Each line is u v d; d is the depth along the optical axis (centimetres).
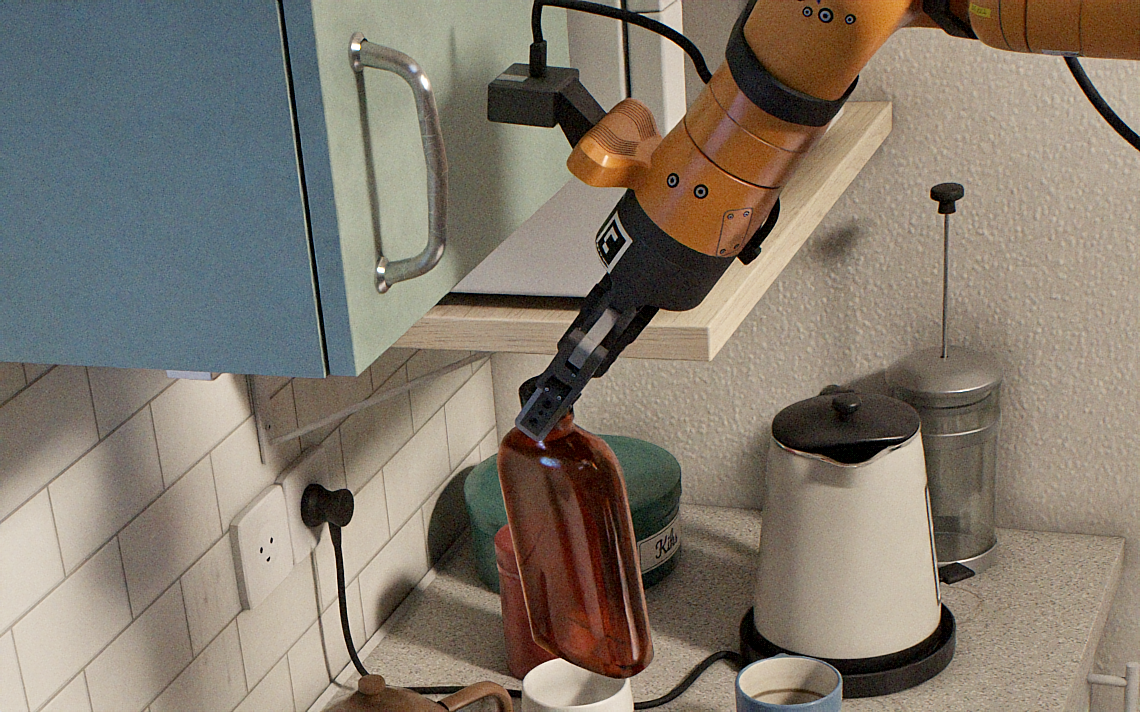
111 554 164.6
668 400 218.5
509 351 162.2
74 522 159.6
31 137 127.2
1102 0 108.0
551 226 157.1
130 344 131.2
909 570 182.9
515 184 142.3
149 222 126.3
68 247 129.8
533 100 127.0
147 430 167.1
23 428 152.4
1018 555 203.4
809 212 173.6
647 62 147.7
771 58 117.7
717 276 128.4
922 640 186.2
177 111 121.8
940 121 192.8
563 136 148.8
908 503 180.9
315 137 118.8
